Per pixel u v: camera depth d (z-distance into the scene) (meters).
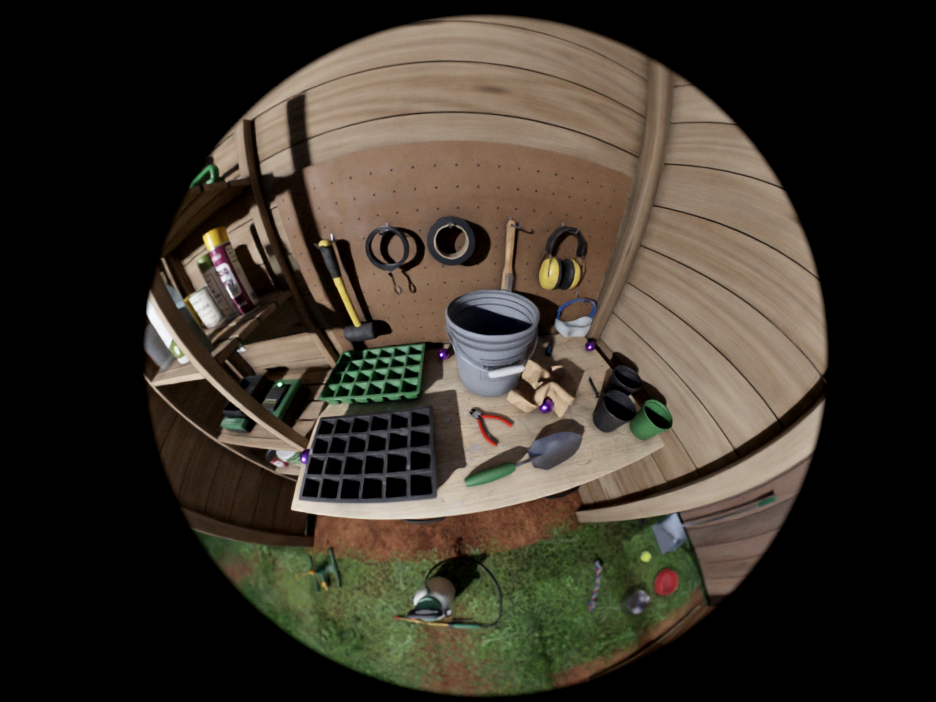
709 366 0.325
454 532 0.846
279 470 0.593
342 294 0.428
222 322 0.289
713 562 0.356
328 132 0.204
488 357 0.414
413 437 0.408
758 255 0.157
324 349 0.576
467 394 0.544
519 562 0.727
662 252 0.411
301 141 0.189
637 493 0.546
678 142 0.211
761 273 0.162
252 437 0.385
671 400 0.446
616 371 0.534
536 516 0.915
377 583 0.575
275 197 0.239
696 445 0.349
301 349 0.587
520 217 0.426
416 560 0.710
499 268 0.520
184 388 0.239
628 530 0.781
